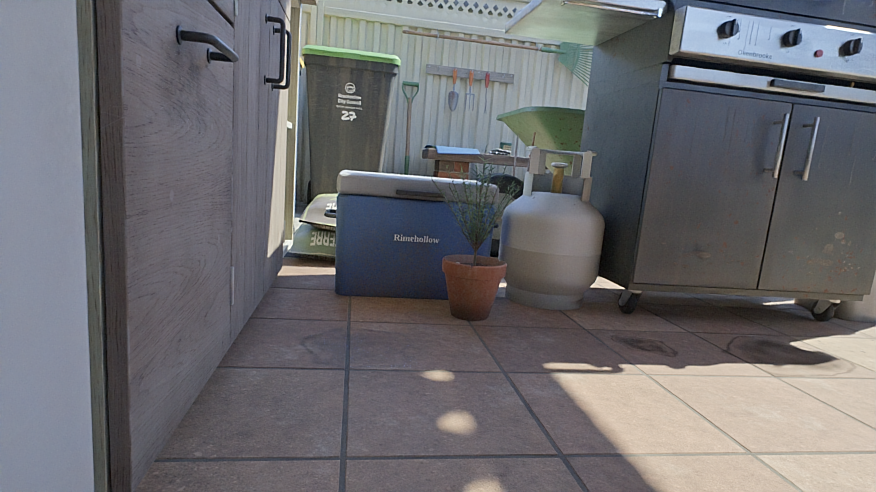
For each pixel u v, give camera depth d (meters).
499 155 3.887
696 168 1.448
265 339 1.126
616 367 1.140
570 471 0.726
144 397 0.488
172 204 0.535
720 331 1.500
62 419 0.356
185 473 0.646
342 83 3.305
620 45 1.628
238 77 0.795
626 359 1.200
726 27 1.313
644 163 1.457
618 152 1.605
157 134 0.485
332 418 0.813
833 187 1.528
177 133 0.538
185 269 0.589
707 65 1.661
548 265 1.523
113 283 0.436
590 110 1.814
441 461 0.721
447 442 0.772
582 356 1.191
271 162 1.150
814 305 1.738
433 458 0.729
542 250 1.520
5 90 0.281
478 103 4.297
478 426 0.827
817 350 1.396
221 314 0.769
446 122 4.298
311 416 0.814
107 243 0.429
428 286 1.562
